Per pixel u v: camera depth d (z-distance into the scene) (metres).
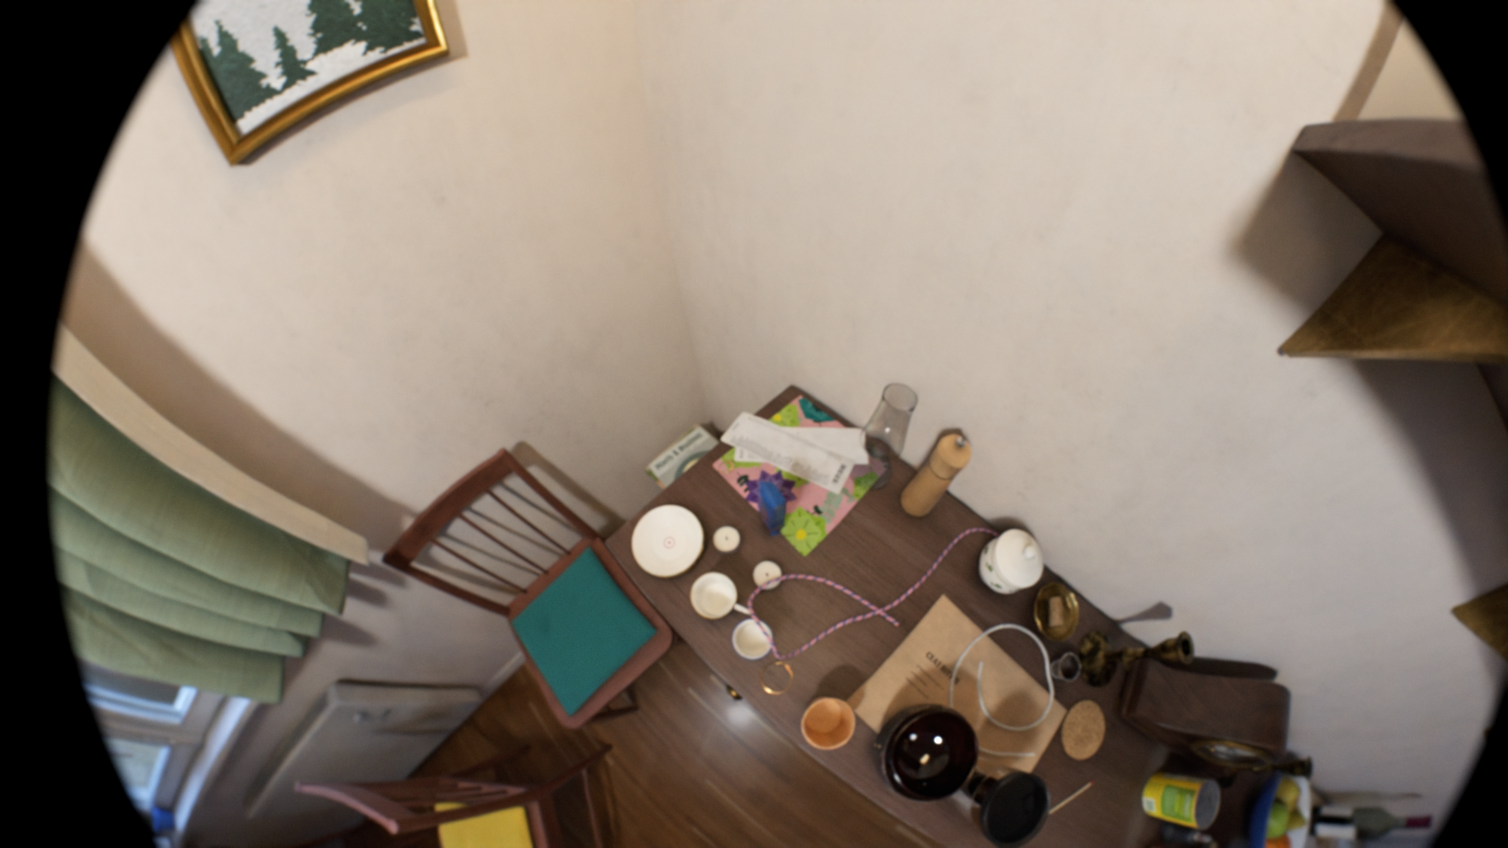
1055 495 0.401
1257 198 0.082
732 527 0.508
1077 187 0.182
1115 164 0.148
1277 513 0.160
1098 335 0.248
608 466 0.907
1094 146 0.150
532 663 0.658
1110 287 0.214
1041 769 0.303
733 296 0.628
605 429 0.823
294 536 0.201
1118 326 0.228
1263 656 0.201
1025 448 0.398
